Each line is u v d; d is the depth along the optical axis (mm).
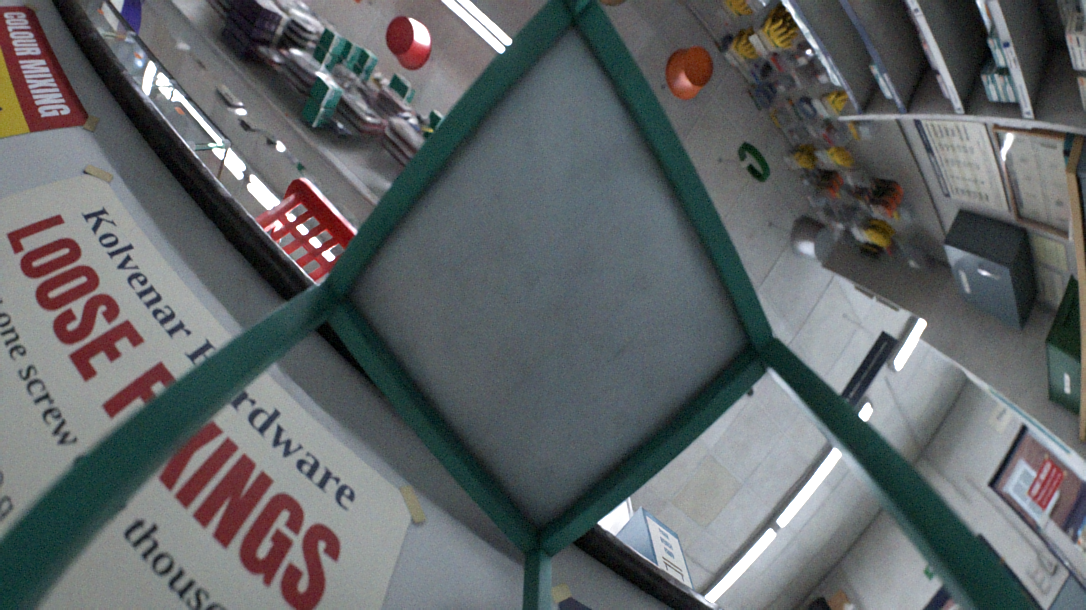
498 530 471
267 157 2680
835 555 3959
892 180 1707
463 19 2446
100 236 255
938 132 1272
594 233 357
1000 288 1179
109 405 197
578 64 317
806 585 4077
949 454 3230
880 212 1784
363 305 373
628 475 403
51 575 67
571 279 369
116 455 118
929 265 1791
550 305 375
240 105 1626
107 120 329
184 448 240
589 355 389
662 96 2631
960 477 2985
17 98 181
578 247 361
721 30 2343
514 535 423
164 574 174
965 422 3174
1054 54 483
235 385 208
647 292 373
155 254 313
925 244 1887
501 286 370
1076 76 403
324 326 463
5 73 161
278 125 1431
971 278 1376
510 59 295
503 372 394
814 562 3963
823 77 1619
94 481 102
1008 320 1216
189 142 454
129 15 523
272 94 1458
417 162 315
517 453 420
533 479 430
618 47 292
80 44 322
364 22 2448
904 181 1733
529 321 379
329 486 338
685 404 406
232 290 387
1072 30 312
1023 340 1148
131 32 448
